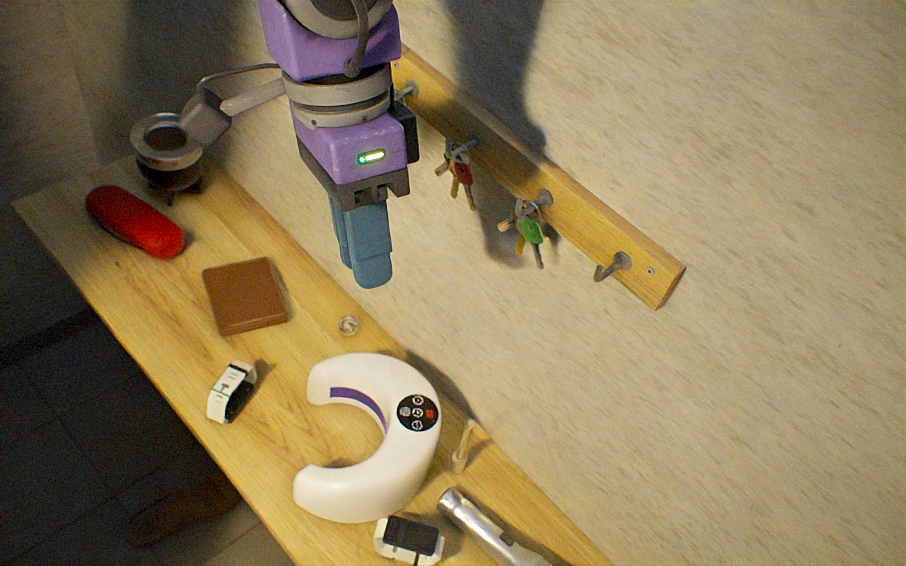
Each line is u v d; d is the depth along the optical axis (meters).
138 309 1.081
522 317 0.858
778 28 0.510
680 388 0.729
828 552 0.692
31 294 1.880
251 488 0.949
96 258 1.124
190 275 1.128
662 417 0.766
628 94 0.617
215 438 0.982
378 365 0.984
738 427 0.699
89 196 1.145
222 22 1.046
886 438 0.595
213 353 1.055
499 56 0.700
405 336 1.083
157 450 1.894
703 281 0.649
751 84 0.540
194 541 1.777
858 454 0.620
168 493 1.834
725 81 0.553
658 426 0.777
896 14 0.459
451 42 0.738
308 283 1.149
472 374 0.996
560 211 0.710
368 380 0.986
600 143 0.661
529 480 1.006
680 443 0.765
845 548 0.676
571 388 0.854
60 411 1.922
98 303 1.079
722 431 0.716
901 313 0.540
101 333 2.068
